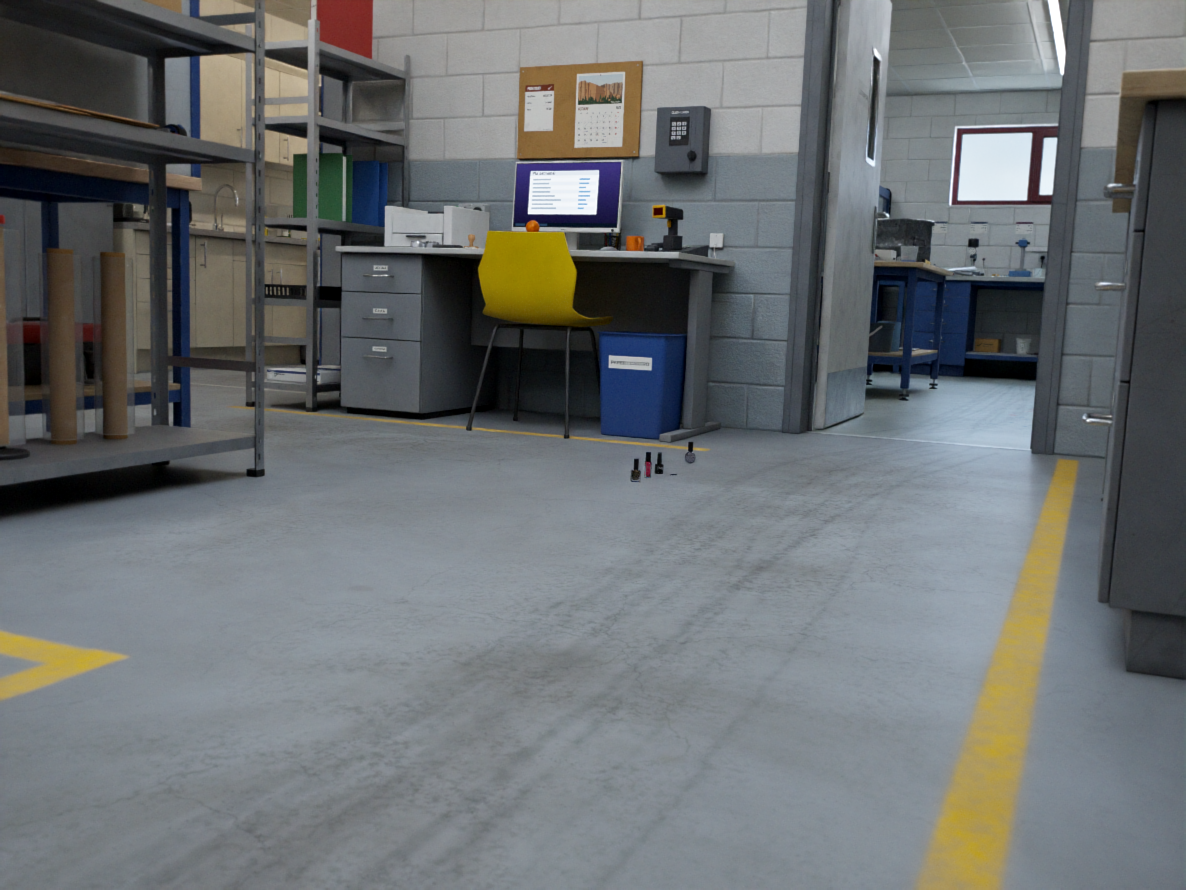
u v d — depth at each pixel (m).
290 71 8.297
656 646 1.791
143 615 1.853
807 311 4.889
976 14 7.793
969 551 2.608
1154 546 1.712
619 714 1.488
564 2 5.211
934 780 1.315
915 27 8.209
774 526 2.820
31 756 1.286
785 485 3.487
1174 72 1.622
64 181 3.163
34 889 1.005
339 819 1.161
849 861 1.113
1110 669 1.761
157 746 1.327
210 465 3.449
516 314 4.561
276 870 1.054
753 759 1.356
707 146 4.979
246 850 1.089
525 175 5.196
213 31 2.964
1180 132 1.644
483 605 1.992
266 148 8.147
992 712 1.549
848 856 1.123
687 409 4.692
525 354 5.475
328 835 1.126
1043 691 1.645
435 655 1.704
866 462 4.097
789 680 1.651
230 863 1.063
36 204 6.223
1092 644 1.894
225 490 3.031
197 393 5.783
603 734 1.417
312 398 5.079
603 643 1.796
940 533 2.811
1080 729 1.497
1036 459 4.375
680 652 1.764
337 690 1.538
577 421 5.127
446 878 1.051
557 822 1.173
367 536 2.523
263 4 3.119
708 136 4.979
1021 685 1.668
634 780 1.283
